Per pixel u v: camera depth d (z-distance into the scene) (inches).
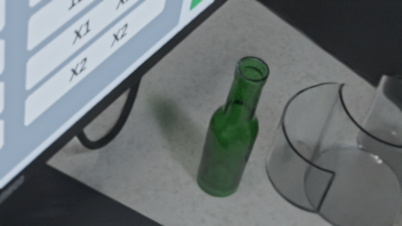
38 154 20.26
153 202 26.34
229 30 30.93
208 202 26.63
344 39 30.05
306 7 30.45
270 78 29.91
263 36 31.01
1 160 18.87
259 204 26.86
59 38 18.07
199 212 26.37
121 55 21.03
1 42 16.30
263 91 29.52
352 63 30.36
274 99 29.39
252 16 31.51
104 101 21.76
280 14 31.78
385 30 28.68
